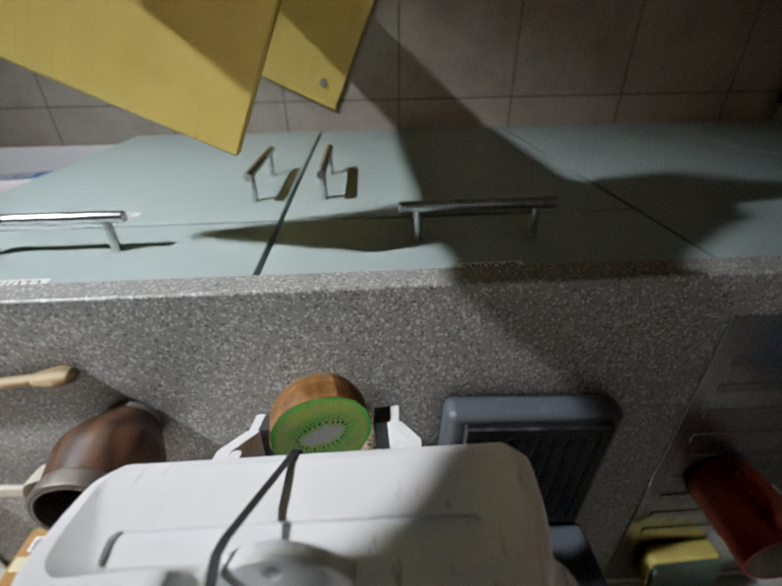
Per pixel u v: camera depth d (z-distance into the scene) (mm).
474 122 1125
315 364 370
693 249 422
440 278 342
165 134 1099
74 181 670
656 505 513
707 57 1074
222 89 311
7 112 1052
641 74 1086
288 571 134
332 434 224
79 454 313
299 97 1071
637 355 385
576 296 347
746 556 403
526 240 447
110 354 352
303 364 369
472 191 595
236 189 620
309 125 1107
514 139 899
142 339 346
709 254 417
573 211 526
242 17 289
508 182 630
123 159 795
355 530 157
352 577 137
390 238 457
